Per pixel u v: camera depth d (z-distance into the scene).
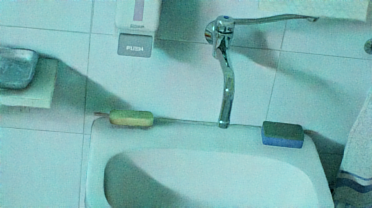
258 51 1.643
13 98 1.484
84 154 1.765
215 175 1.670
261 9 1.516
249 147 1.668
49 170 1.785
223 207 1.688
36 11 1.574
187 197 1.684
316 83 1.689
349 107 1.725
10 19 1.581
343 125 1.750
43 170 1.784
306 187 1.608
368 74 1.682
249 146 1.671
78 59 1.636
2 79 1.527
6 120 1.709
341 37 1.632
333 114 1.733
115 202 1.623
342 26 1.619
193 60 1.648
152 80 1.670
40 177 1.794
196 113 1.718
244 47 1.637
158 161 1.643
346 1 1.522
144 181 1.657
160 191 1.674
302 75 1.678
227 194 1.689
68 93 1.679
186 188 1.679
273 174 1.660
